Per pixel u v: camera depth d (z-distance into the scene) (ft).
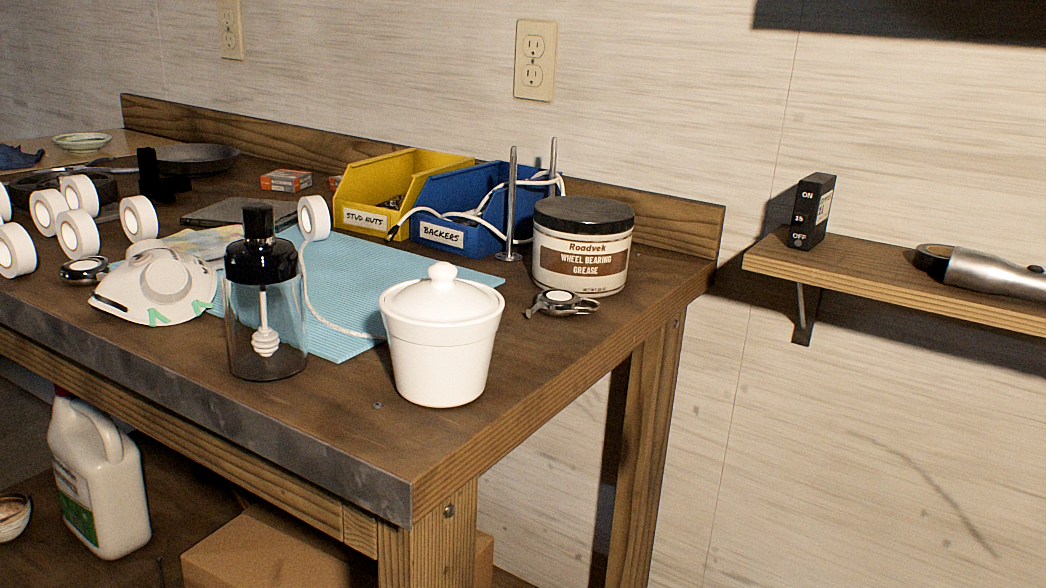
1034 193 2.615
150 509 4.905
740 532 3.626
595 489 4.038
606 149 3.454
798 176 3.027
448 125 3.903
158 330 2.355
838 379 3.165
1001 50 2.555
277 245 2.033
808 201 2.712
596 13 3.300
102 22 5.283
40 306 2.482
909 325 2.954
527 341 2.409
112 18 5.207
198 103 4.956
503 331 2.471
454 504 2.077
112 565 4.427
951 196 2.755
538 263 2.819
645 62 3.241
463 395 1.988
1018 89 2.559
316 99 4.364
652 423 3.383
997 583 3.042
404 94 4.003
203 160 4.373
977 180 2.697
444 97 3.867
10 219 3.233
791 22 2.886
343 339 2.324
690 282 3.036
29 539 4.595
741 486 3.554
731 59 3.044
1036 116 2.553
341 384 2.095
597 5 3.288
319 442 1.834
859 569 3.347
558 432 4.069
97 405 2.698
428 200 3.316
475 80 3.737
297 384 2.083
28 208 3.268
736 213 3.207
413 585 2.000
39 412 7.370
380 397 2.039
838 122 2.893
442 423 1.932
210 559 3.581
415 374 1.947
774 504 3.486
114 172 4.125
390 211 3.256
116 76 5.370
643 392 3.322
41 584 4.265
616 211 2.802
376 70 4.062
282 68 4.445
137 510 4.461
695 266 3.164
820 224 2.802
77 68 5.609
